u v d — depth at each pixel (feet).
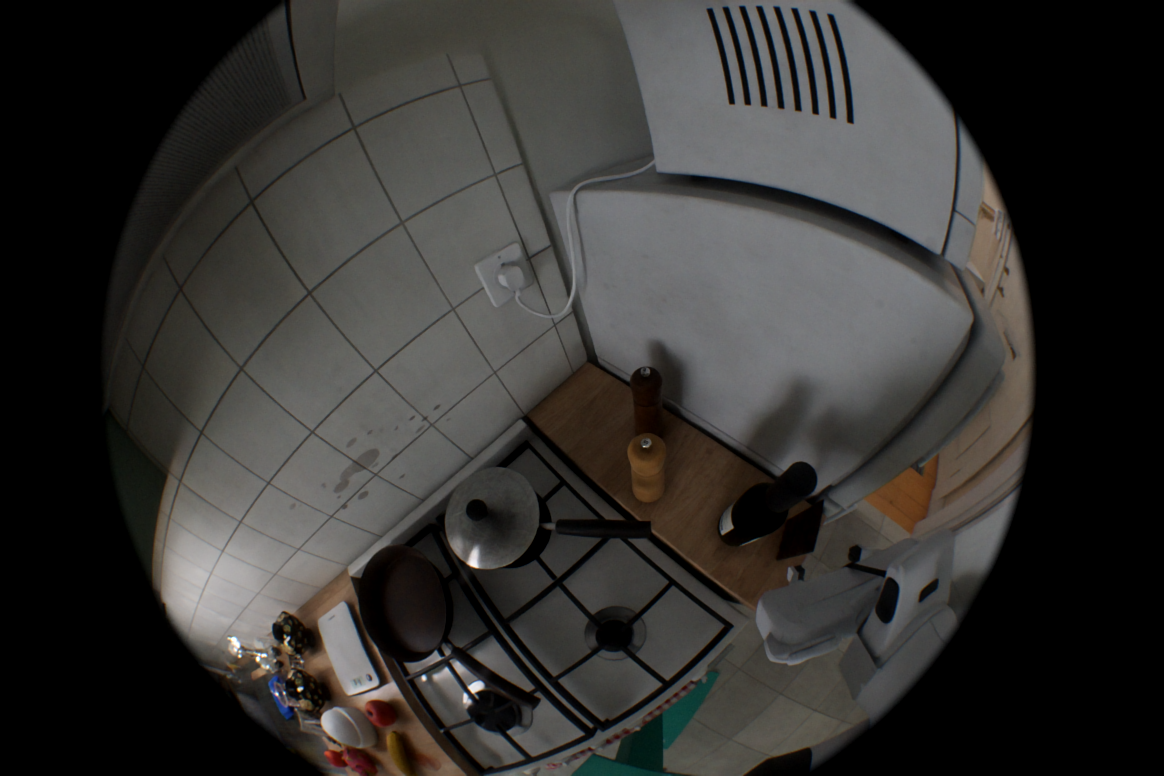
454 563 1.418
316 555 1.188
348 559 1.402
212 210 0.307
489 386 1.668
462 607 1.279
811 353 0.717
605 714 0.690
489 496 1.296
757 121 0.467
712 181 0.835
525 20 0.628
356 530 1.383
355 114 0.552
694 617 0.984
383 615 1.136
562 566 1.370
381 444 1.319
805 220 0.507
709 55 0.380
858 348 0.547
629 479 1.496
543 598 1.258
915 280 0.287
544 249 1.471
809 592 0.431
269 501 0.876
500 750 0.517
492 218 1.194
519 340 1.661
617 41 0.929
